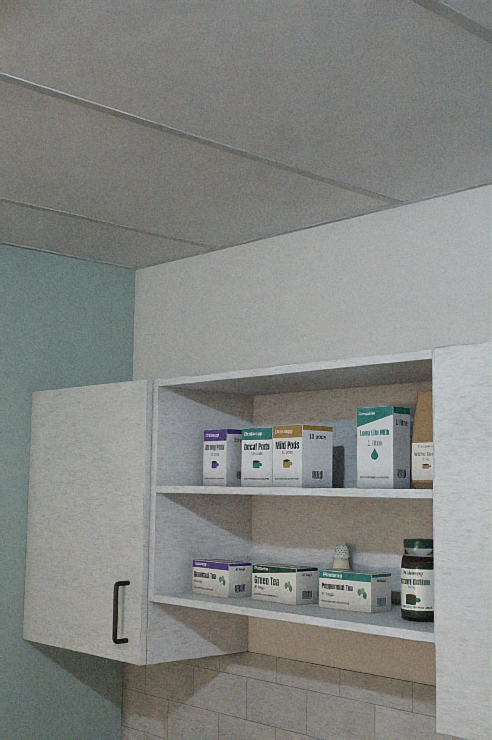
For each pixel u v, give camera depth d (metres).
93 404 2.478
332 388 2.322
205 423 2.418
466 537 1.664
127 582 2.306
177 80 1.583
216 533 2.416
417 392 1.993
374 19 1.368
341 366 1.923
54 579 2.535
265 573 2.175
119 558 2.347
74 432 2.528
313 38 1.428
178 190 2.170
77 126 1.792
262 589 2.178
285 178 2.075
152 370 2.858
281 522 2.423
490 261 2.068
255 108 1.695
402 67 1.522
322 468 2.129
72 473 2.518
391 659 2.162
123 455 2.370
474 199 2.110
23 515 2.649
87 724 2.735
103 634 2.366
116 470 2.385
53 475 2.580
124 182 2.118
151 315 2.883
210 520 2.407
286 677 2.369
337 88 1.605
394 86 1.594
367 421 2.071
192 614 2.369
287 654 2.384
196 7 1.341
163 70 1.545
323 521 2.326
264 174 2.050
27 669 2.624
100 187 2.156
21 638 2.619
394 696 2.138
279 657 2.395
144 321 2.905
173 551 2.324
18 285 2.688
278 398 2.468
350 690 2.226
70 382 2.777
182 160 1.970
